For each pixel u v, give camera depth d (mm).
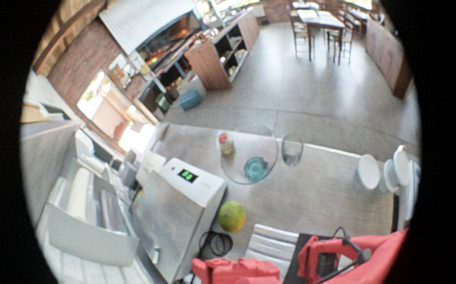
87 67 1219
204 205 310
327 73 1386
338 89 1176
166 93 3164
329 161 274
